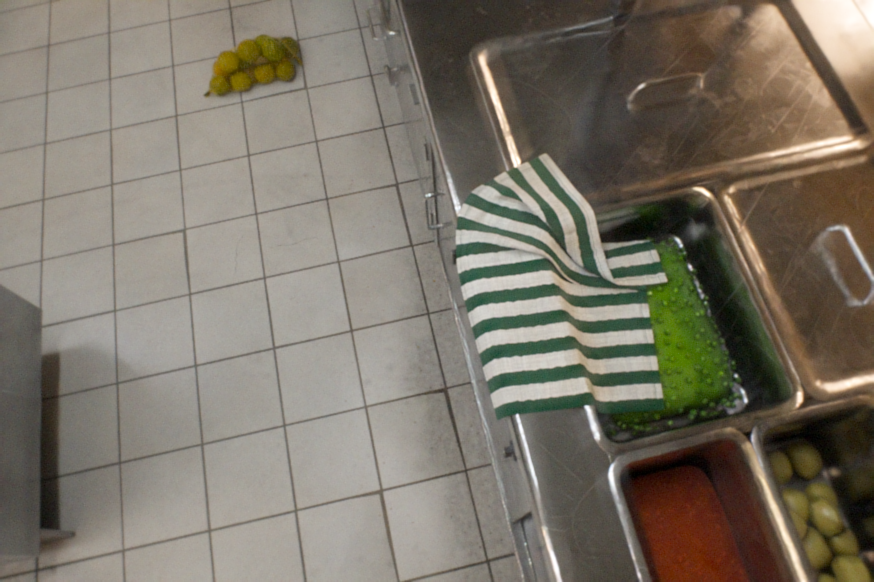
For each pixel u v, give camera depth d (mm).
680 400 825
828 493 826
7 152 2052
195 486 1616
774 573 716
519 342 796
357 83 2109
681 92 941
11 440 1415
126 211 1945
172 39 2216
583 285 872
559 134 918
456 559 1529
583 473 733
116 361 1757
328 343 1755
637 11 1001
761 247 838
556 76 960
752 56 964
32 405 1523
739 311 840
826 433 842
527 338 798
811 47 964
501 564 1521
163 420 1686
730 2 1007
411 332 1760
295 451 1643
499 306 815
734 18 995
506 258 841
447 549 1538
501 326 805
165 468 1636
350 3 2253
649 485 824
